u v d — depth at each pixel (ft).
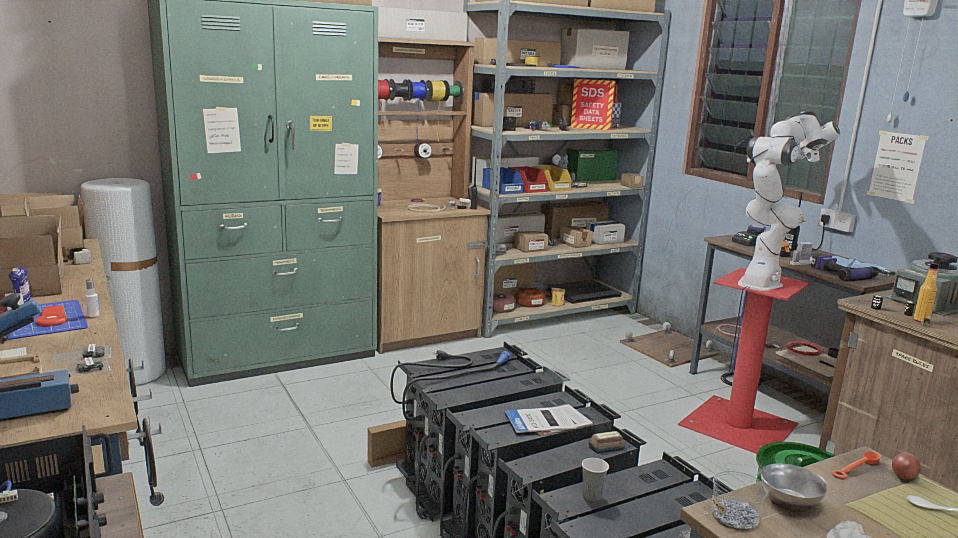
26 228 9.136
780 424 12.183
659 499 7.269
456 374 9.773
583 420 8.711
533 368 10.085
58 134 12.018
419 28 13.755
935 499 5.370
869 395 9.787
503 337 15.480
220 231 12.110
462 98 14.805
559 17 15.830
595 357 14.678
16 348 7.062
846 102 12.181
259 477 10.115
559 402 9.206
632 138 16.868
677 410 12.598
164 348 13.811
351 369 13.621
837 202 12.513
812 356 12.484
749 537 4.849
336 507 9.534
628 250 16.638
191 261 12.025
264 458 10.582
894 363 9.436
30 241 8.245
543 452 8.032
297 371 13.436
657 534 6.732
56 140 12.029
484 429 8.465
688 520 5.082
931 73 10.948
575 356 14.669
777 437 11.753
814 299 13.104
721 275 14.949
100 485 5.385
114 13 11.922
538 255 15.455
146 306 12.336
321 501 9.645
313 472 10.300
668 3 15.452
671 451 11.269
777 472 5.437
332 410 12.061
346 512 9.442
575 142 17.019
